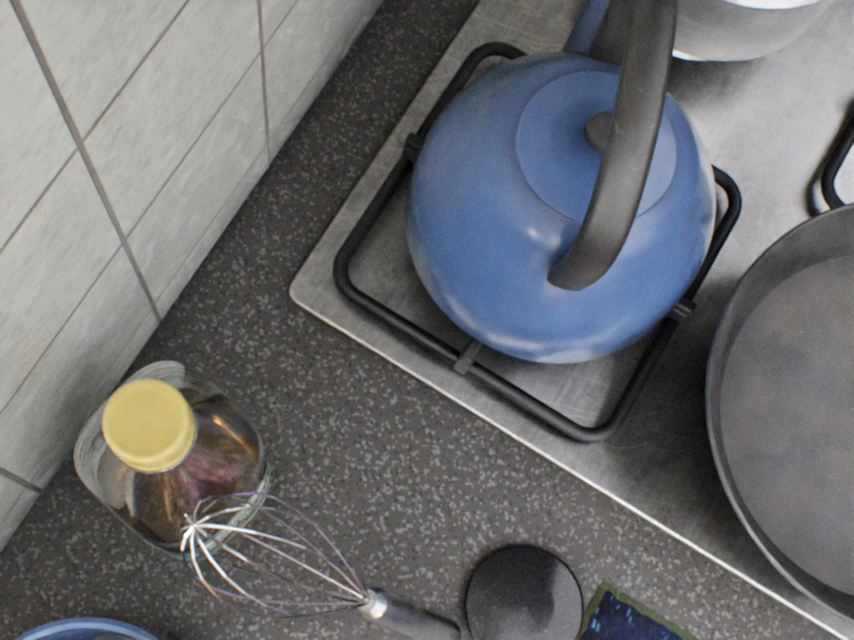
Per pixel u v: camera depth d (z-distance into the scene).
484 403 0.793
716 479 0.795
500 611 0.756
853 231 0.771
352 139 0.835
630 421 0.799
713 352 0.718
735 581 0.786
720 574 0.786
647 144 0.560
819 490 0.750
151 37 0.507
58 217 0.524
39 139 0.462
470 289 0.703
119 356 0.746
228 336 0.794
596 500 0.790
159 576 0.753
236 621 0.751
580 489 0.791
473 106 0.697
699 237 0.702
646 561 0.784
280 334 0.797
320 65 0.799
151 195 0.625
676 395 0.806
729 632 0.778
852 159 0.860
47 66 0.433
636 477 0.790
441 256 0.709
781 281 0.780
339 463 0.781
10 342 0.556
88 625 0.594
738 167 0.850
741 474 0.748
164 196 0.647
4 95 0.415
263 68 0.682
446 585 0.768
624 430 0.797
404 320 0.783
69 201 0.525
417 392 0.797
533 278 0.675
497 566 0.764
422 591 0.766
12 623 0.739
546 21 0.864
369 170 0.824
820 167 0.856
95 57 0.466
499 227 0.667
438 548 0.773
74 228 0.550
